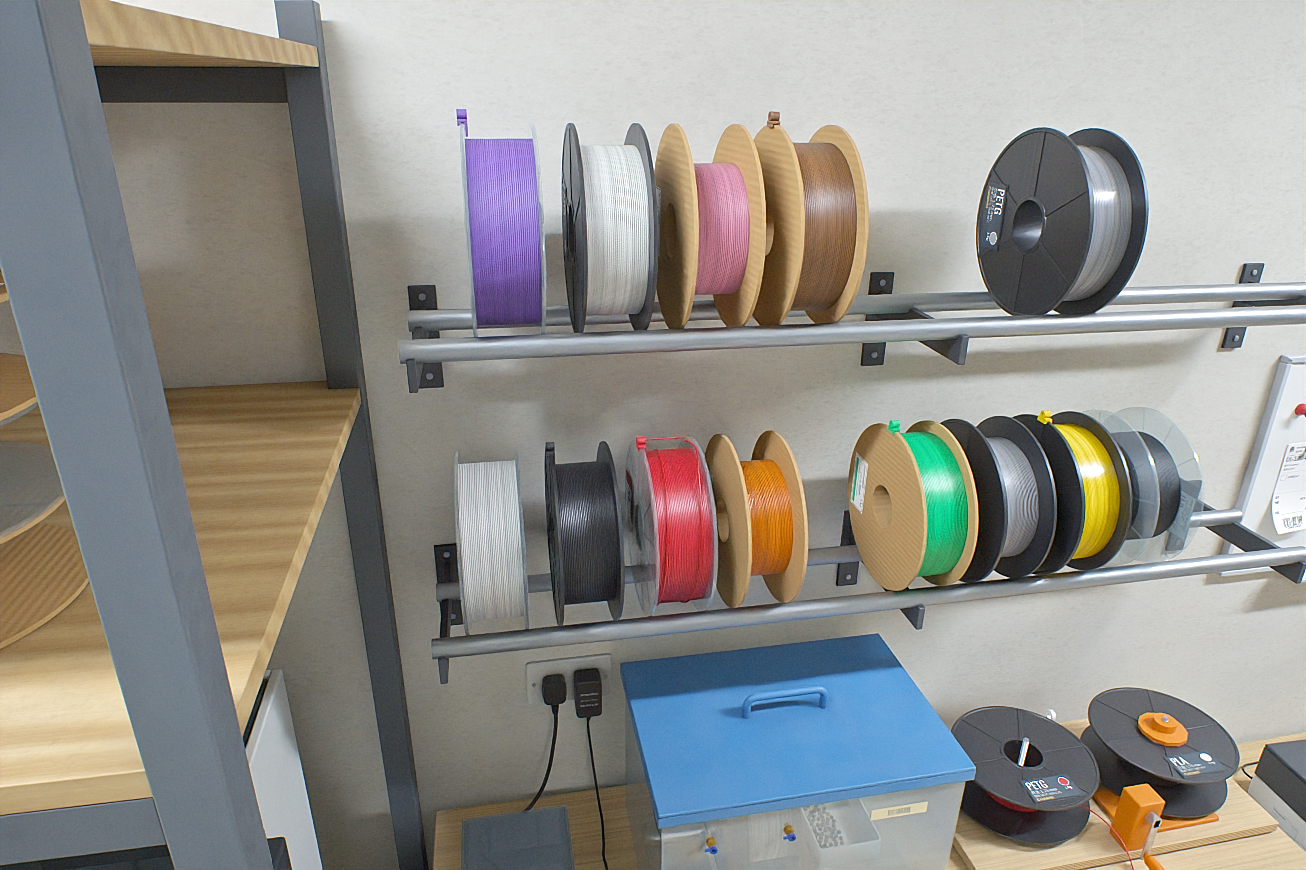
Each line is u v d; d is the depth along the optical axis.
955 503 0.930
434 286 0.932
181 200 0.855
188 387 0.908
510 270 0.731
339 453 0.777
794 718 1.027
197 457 0.740
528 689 1.162
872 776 0.941
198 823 0.418
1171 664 1.413
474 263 0.722
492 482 0.867
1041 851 1.128
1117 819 1.138
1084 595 1.311
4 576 0.551
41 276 0.311
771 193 0.822
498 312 0.766
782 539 0.917
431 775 1.195
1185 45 1.001
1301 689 1.509
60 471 0.340
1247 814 1.188
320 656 1.087
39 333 0.319
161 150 0.834
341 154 0.868
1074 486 0.957
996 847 1.134
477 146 0.740
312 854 1.045
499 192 0.716
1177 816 1.162
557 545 0.858
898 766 0.956
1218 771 1.155
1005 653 1.325
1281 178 1.097
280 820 0.918
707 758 0.964
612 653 1.176
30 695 0.450
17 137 0.293
